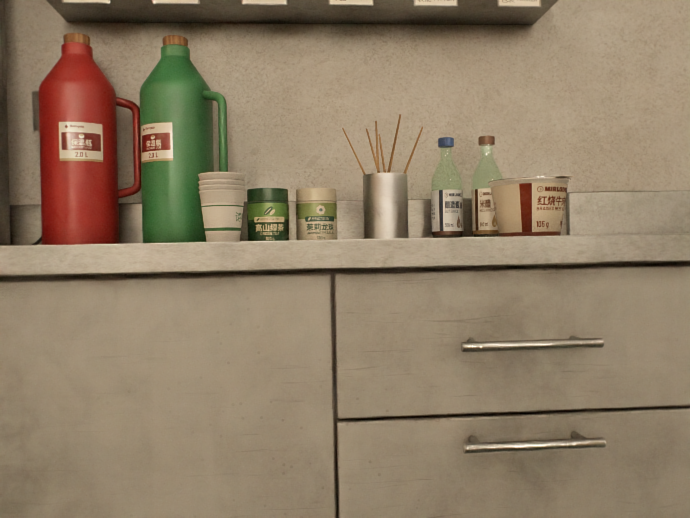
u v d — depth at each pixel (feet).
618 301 2.777
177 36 3.990
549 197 3.573
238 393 2.658
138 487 2.629
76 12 4.146
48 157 3.800
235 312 2.656
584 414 2.768
